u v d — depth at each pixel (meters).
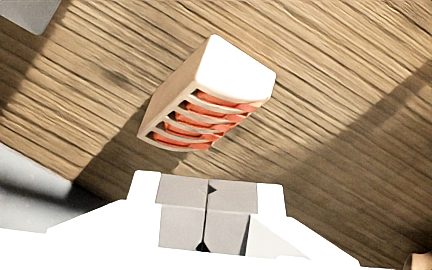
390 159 0.229
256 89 0.207
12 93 0.250
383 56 0.198
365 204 0.249
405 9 0.185
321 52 0.203
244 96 0.203
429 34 0.189
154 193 0.146
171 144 0.224
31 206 0.268
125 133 0.252
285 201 0.259
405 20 0.187
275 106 0.224
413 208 0.245
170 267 0.103
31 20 0.131
